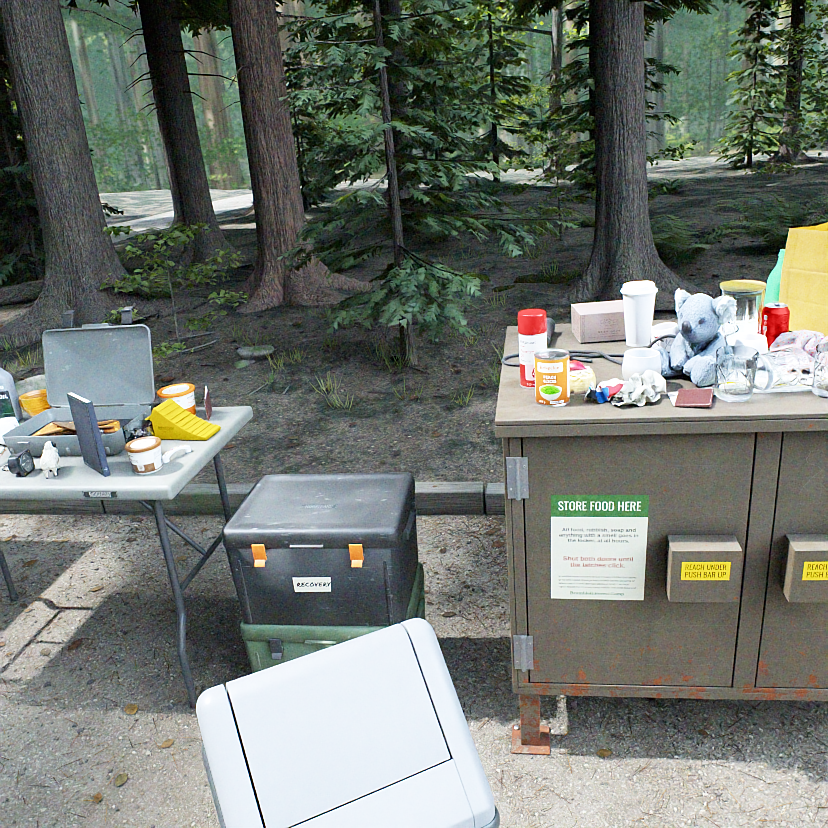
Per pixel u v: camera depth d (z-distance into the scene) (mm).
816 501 1531
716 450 1524
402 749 987
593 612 1707
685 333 1618
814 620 1631
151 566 2942
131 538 3170
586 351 1922
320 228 4635
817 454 1494
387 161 4626
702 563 1547
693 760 1820
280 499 2070
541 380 1567
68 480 1927
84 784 1900
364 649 1030
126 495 1866
